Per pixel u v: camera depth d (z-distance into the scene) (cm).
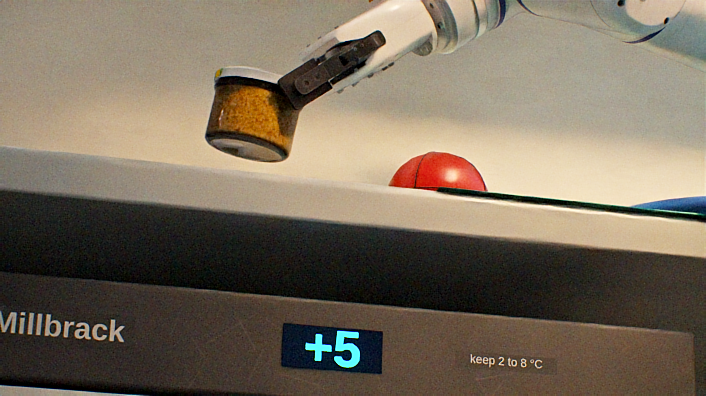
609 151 181.0
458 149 176.5
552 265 115.0
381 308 108.1
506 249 111.2
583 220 110.7
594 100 182.4
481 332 109.4
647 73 185.2
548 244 109.7
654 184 181.1
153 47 171.3
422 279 120.2
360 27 137.8
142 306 104.2
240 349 104.9
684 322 131.3
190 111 170.2
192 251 114.6
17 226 109.7
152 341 103.7
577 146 180.2
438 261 115.0
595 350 111.0
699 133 184.5
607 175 180.0
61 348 102.1
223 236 110.4
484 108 178.8
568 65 183.0
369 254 113.7
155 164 104.5
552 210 110.4
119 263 118.6
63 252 116.0
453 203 108.7
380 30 138.5
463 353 108.6
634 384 111.0
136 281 123.9
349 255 114.2
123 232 110.2
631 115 183.0
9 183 101.7
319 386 105.5
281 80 134.8
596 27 137.8
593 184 179.3
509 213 109.5
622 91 183.7
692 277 117.0
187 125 169.7
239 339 105.1
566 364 110.2
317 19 177.0
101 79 168.8
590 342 111.1
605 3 132.3
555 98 181.3
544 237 109.6
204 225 107.8
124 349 103.1
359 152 173.5
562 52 183.3
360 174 172.8
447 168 124.3
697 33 142.6
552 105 180.9
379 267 117.2
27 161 102.4
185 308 104.8
